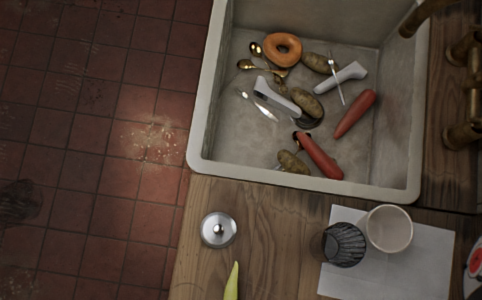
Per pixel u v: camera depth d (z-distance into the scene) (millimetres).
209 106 899
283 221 826
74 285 1647
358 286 803
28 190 1719
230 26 1164
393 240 773
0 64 1835
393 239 775
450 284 809
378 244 806
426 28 937
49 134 1772
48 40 1863
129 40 1873
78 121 1789
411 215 835
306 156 1099
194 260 805
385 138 1018
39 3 1900
